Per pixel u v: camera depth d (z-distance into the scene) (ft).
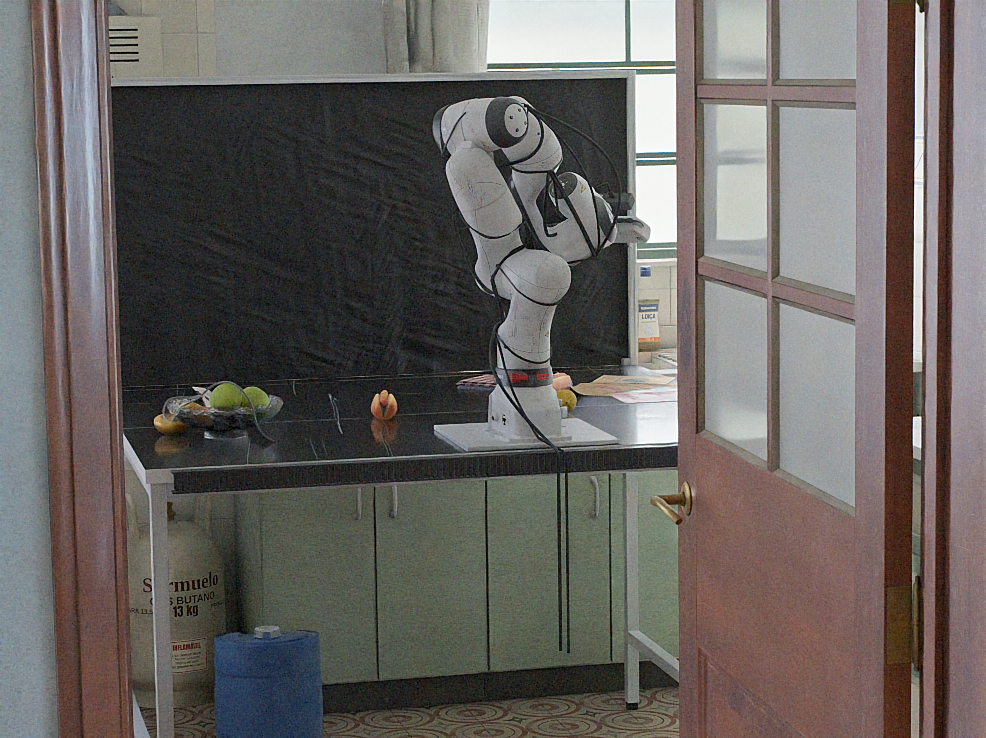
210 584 21.355
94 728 7.924
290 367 20.154
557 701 21.395
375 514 20.786
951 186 9.067
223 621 21.613
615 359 20.802
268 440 16.834
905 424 9.453
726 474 11.673
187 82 19.592
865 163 9.539
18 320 7.760
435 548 20.946
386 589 20.886
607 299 20.719
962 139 8.954
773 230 10.841
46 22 7.596
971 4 8.827
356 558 20.790
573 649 21.357
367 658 20.920
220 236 19.873
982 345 8.866
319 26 22.001
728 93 11.437
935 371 9.188
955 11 8.963
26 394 7.794
